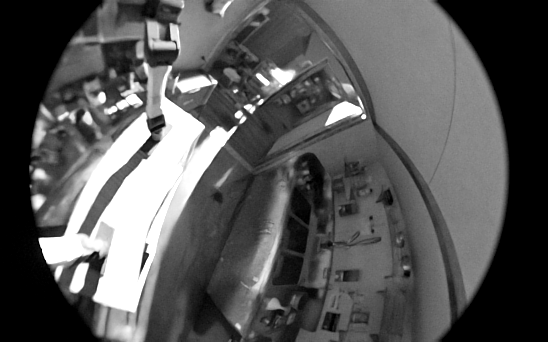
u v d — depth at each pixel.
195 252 0.937
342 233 0.952
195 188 1.226
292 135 1.904
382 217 0.720
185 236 0.935
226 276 0.770
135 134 0.258
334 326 0.263
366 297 0.334
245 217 1.306
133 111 0.251
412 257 0.261
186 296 0.567
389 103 0.439
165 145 0.377
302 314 0.494
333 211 1.192
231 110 2.099
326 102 4.805
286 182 1.250
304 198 1.281
